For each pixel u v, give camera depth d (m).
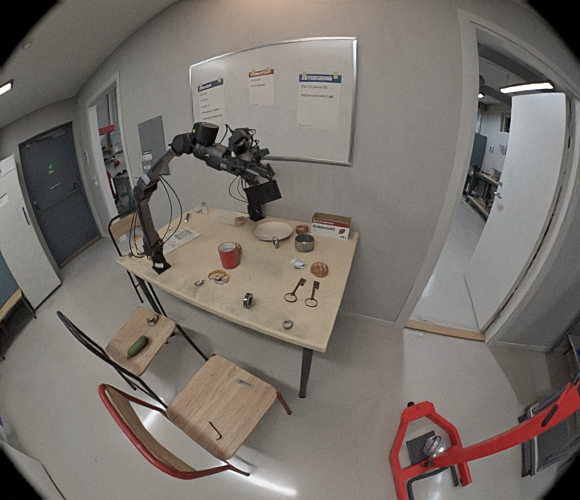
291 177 1.149
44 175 1.449
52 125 1.184
